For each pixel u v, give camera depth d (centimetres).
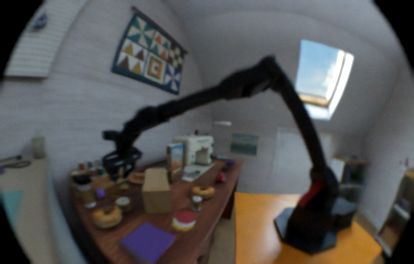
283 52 86.6
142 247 18.0
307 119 18.7
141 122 23.0
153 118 22.4
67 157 29.8
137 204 35.5
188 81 119.3
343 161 99.1
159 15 58.9
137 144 72.1
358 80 55.9
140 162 75.5
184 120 123.2
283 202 36.3
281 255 15.0
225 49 105.6
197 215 35.6
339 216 16.0
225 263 65.1
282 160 165.6
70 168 31.0
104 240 16.1
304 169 152.1
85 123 38.2
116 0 24.1
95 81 38.6
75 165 33.8
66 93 25.7
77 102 32.3
